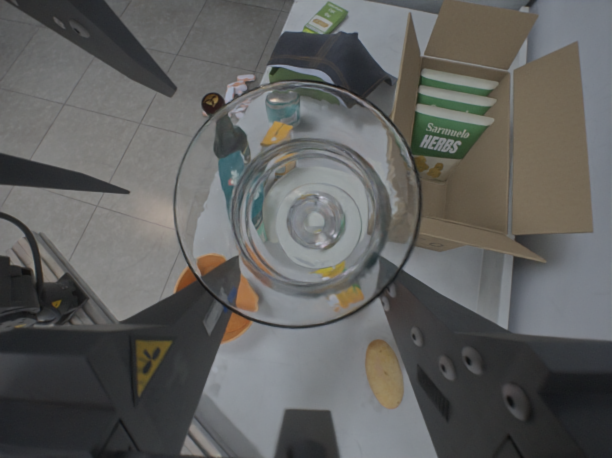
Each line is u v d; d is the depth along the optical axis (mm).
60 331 51
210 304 93
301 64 469
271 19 1845
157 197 1494
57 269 459
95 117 1656
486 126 395
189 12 1886
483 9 352
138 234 1437
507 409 51
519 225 313
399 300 96
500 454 52
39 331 51
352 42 452
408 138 352
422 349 82
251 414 418
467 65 394
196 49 1787
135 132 1618
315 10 653
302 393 424
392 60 604
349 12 648
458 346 65
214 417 418
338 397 421
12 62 1805
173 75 1730
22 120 1666
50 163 1573
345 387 425
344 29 633
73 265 1398
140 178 1530
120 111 1663
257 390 427
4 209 1499
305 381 429
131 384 58
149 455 53
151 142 1594
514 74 381
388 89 582
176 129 1615
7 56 1822
